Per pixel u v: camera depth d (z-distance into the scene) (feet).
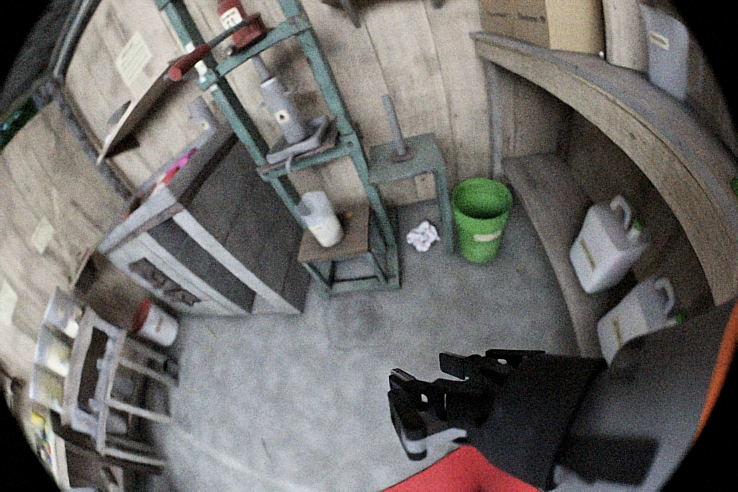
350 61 2.748
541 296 2.728
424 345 2.988
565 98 1.092
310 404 2.900
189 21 1.448
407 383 0.532
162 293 4.173
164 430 2.934
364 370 3.031
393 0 2.025
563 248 2.297
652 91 0.428
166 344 4.469
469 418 0.322
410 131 3.555
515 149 3.537
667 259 1.091
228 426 2.883
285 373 3.335
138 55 2.059
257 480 2.157
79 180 2.977
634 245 1.194
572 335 2.195
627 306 1.093
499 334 2.685
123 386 3.225
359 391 2.851
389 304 3.571
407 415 0.379
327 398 2.902
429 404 0.462
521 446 0.202
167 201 1.997
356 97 3.175
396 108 3.273
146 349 3.720
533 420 0.213
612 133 0.746
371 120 3.456
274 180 3.139
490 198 3.285
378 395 2.740
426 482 1.751
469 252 3.394
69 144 2.471
